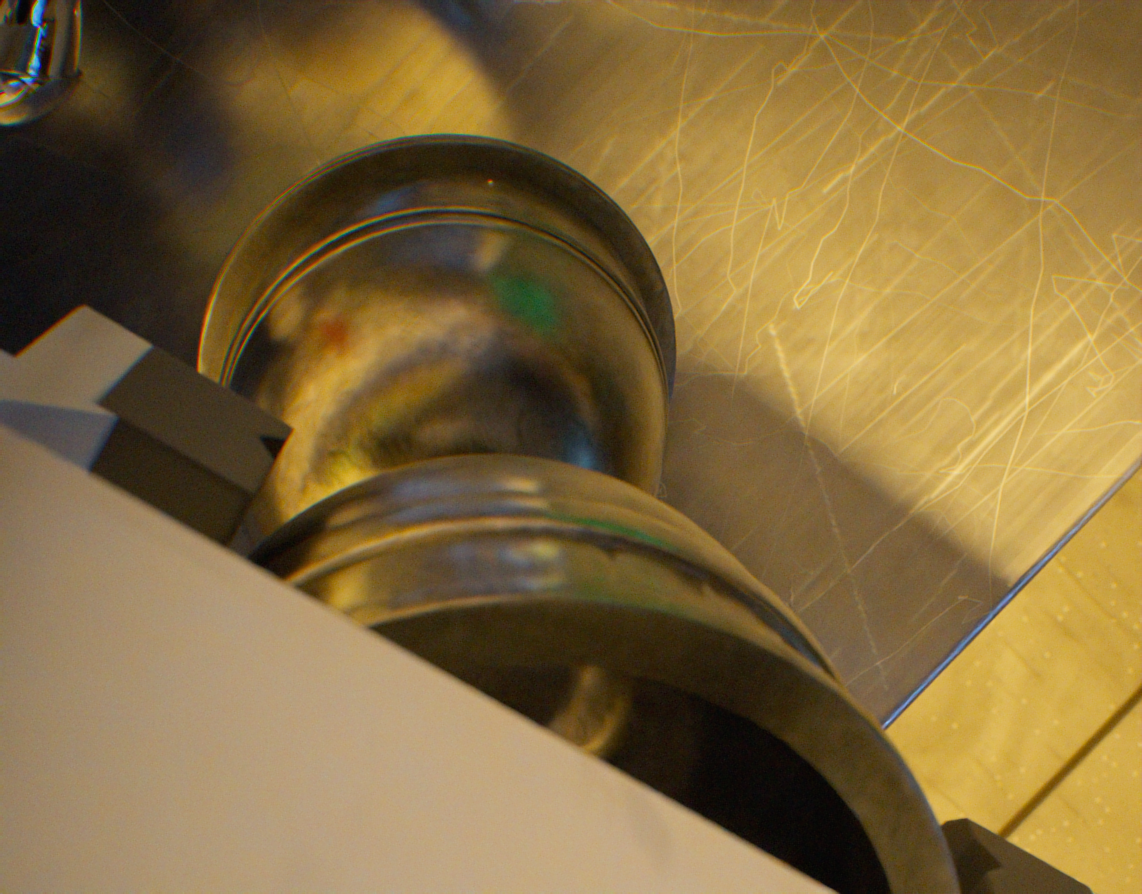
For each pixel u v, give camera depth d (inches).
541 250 6.19
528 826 2.51
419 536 3.95
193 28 10.56
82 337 4.11
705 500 11.11
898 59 10.72
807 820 4.92
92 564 2.38
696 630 3.66
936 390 11.04
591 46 10.67
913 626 11.26
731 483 11.10
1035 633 44.75
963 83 10.75
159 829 2.00
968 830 4.94
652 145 10.77
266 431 4.32
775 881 2.86
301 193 6.59
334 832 2.21
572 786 2.68
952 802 45.32
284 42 10.60
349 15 10.59
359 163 6.57
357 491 4.36
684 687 3.72
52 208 10.71
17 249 10.74
